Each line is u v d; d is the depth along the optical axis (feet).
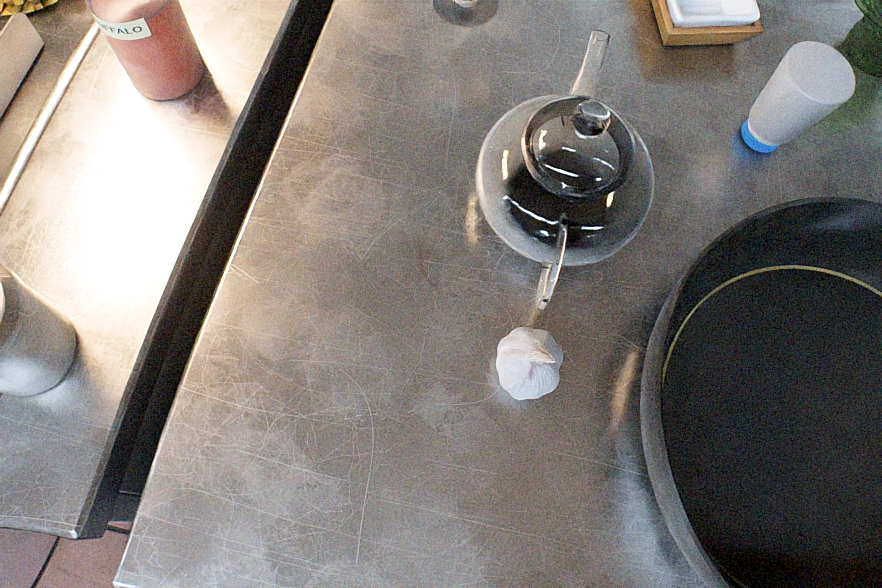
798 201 1.707
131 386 1.545
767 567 1.568
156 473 1.495
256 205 1.814
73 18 2.175
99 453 1.464
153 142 1.817
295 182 1.858
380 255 1.798
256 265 1.743
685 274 1.590
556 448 1.645
